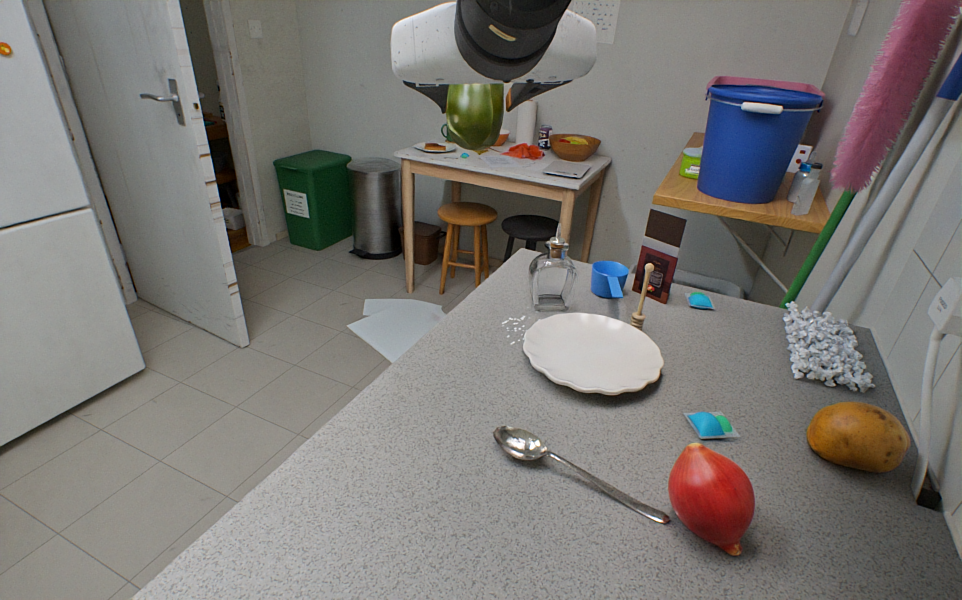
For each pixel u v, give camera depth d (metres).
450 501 0.479
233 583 0.400
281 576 0.407
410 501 0.477
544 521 0.466
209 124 3.252
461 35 0.311
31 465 1.600
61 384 1.721
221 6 2.525
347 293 2.691
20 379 1.607
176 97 1.718
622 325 0.739
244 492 1.556
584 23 0.361
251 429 1.789
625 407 0.612
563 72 0.369
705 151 1.387
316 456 0.518
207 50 3.354
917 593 0.425
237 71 2.688
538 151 2.394
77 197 1.623
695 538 0.459
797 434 0.588
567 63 0.356
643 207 2.570
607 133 2.493
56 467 1.599
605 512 0.478
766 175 1.310
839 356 0.678
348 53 2.917
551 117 2.577
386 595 0.398
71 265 1.657
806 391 0.661
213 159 3.401
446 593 0.402
